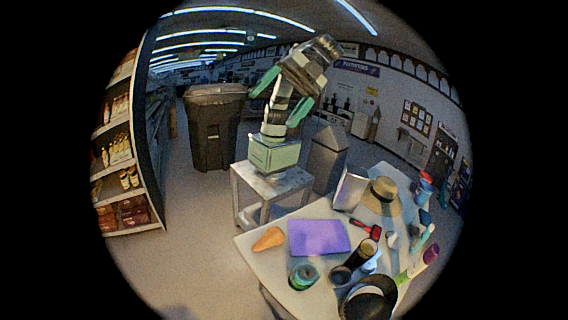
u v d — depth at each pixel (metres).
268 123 0.869
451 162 2.061
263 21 3.399
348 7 1.403
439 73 1.457
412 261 0.383
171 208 1.362
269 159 0.885
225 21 3.043
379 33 2.097
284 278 0.395
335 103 5.368
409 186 0.989
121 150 0.599
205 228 1.290
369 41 3.072
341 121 4.683
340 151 1.682
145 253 0.759
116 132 0.699
